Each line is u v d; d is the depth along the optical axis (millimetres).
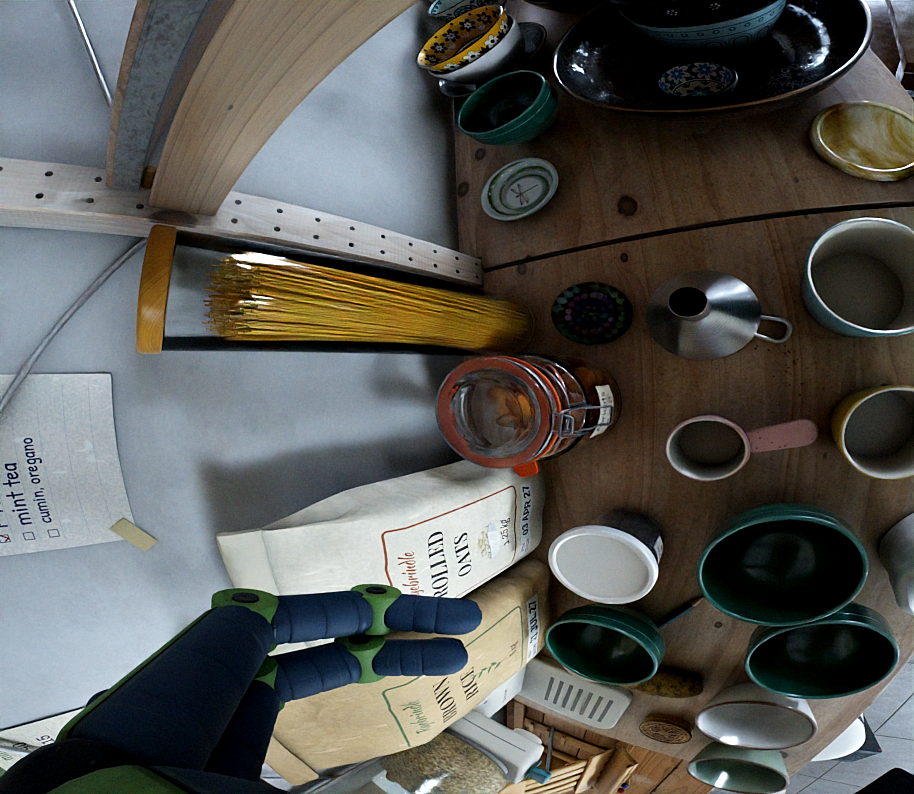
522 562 361
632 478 298
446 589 244
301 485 280
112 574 152
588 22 208
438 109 405
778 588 186
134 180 128
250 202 201
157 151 170
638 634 225
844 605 128
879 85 106
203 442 222
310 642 183
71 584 127
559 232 328
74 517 142
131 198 140
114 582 151
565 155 311
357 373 329
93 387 163
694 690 212
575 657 274
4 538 101
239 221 197
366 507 225
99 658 117
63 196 108
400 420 367
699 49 164
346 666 62
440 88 375
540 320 351
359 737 158
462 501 260
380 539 208
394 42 326
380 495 250
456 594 256
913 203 132
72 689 89
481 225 390
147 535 178
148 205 149
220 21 94
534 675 351
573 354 331
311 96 258
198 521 211
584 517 329
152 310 122
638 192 272
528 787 246
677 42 163
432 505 241
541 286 347
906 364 156
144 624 156
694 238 249
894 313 156
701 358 254
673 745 223
